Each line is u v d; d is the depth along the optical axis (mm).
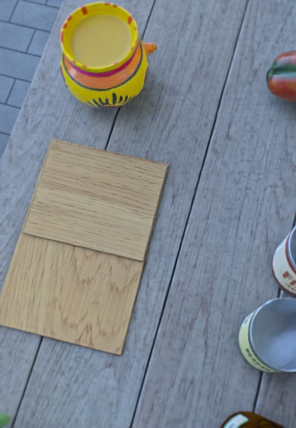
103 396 631
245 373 634
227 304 659
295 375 632
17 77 1743
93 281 667
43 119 739
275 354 638
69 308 658
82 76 661
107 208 690
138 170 705
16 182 712
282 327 647
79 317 654
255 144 720
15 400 632
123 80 665
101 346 644
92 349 647
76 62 630
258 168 710
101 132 731
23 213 699
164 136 727
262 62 756
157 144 723
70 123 736
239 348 637
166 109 738
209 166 712
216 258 676
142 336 650
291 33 769
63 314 656
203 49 765
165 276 671
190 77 752
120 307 657
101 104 686
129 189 697
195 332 650
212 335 648
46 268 673
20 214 699
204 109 737
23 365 643
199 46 767
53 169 708
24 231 684
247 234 684
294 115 731
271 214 691
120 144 725
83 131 732
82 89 670
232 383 631
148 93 746
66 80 681
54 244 682
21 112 743
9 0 1831
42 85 754
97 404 628
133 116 737
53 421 624
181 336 649
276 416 620
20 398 633
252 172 708
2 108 1711
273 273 655
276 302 579
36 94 750
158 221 692
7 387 636
